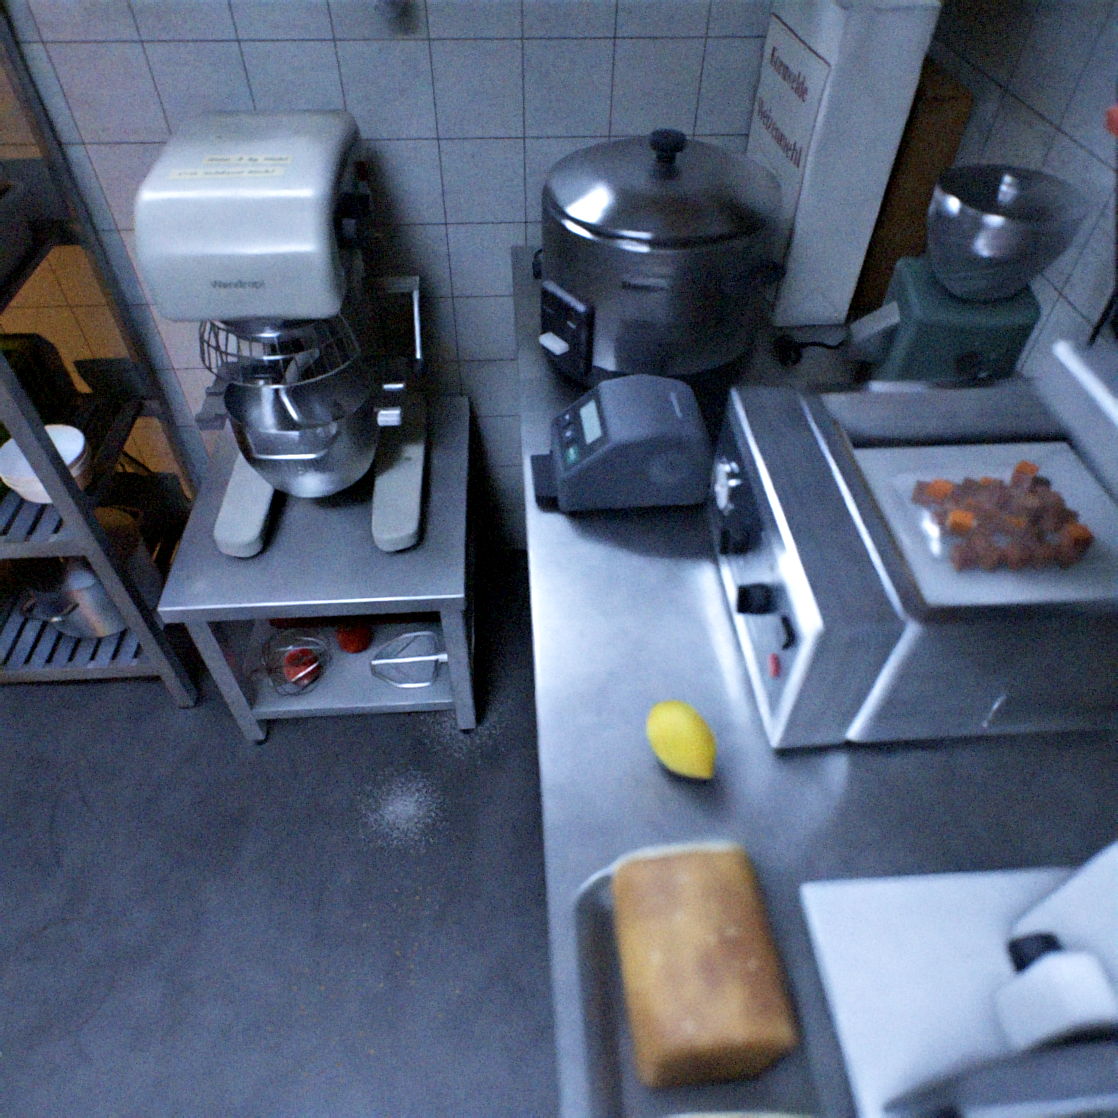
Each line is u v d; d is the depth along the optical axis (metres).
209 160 1.073
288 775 1.702
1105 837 0.737
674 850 0.598
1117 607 0.659
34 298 1.549
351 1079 1.328
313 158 1.083
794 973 0.655
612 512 1.025
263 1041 1.365
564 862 0.716
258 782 1.690
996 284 0.909
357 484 1.561
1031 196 0.873
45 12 1.217
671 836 0.733
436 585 1.386
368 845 1.600
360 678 1.705
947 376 0.980
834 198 1.175
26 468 1.470
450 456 1.622
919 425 0.901
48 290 1.540
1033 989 0.561
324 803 1.659
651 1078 0.563
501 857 1.586
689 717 0.752
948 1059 0.589
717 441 1.126
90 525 1.392
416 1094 1.315
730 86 1.355
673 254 0.984
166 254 1.014
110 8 1.219
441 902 1.525
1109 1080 0.490
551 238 1.070
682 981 0.536
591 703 0.830
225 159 1.076
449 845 1.601
